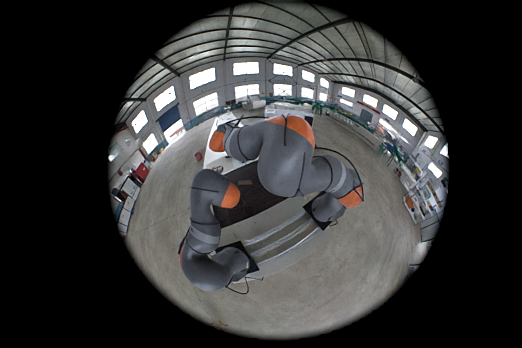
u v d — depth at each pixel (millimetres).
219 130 364
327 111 4809
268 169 190
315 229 578
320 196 694
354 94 9909
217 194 260
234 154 288
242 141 258
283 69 7634
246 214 672
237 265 262
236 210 687
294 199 777
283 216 674
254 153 301
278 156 183
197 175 230
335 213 512
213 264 134
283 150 181
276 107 4197
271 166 187
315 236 538
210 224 201
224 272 132
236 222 613
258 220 645
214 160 1129
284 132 183
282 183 195
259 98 5637
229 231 549
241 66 5082
